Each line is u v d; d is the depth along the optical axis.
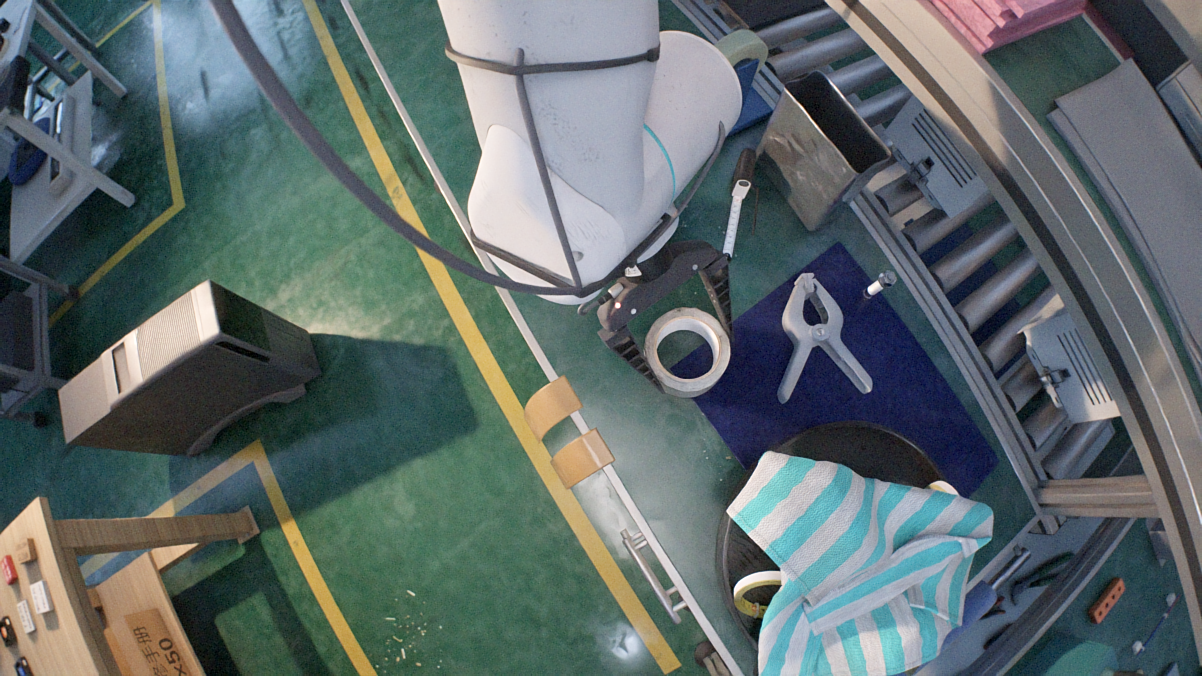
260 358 1.155
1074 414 0.622
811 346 0.654
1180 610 0.554
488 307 1.490
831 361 0.684
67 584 0.597
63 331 1.463
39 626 0.563
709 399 0.671
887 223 0.751
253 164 1.602
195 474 1.368
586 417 0.669
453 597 1.317
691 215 0.731
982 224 1.577
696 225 0.727
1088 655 0.475
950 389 0.677
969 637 1.060
